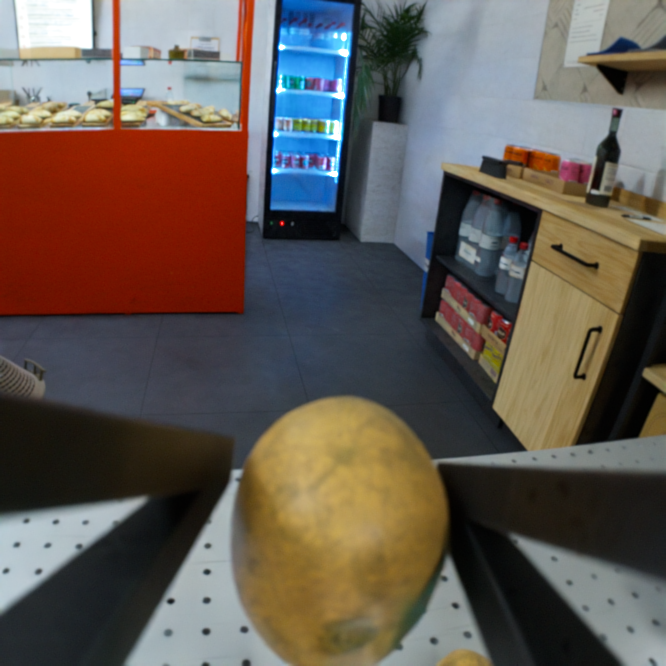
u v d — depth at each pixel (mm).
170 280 2313
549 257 1358
